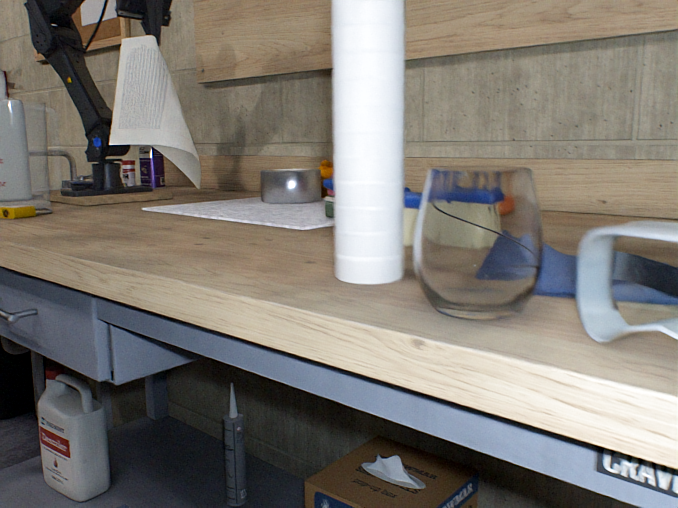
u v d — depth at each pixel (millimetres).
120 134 1208
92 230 928
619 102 1025
